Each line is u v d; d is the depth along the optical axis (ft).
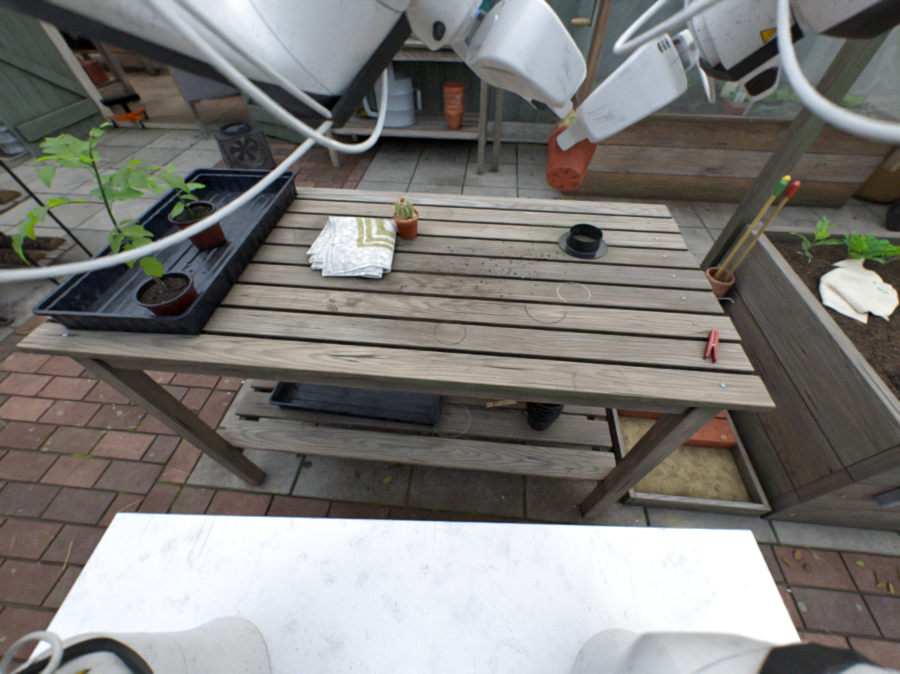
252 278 2.462
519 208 3.073
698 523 3.843
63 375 5.058
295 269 2.527
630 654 0.623
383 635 1.476
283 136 10.299
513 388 1.914
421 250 2.678
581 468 3.382
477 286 2.417
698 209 8.032
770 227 4.354
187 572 1.615
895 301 3.600
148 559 1.648
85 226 7.500
